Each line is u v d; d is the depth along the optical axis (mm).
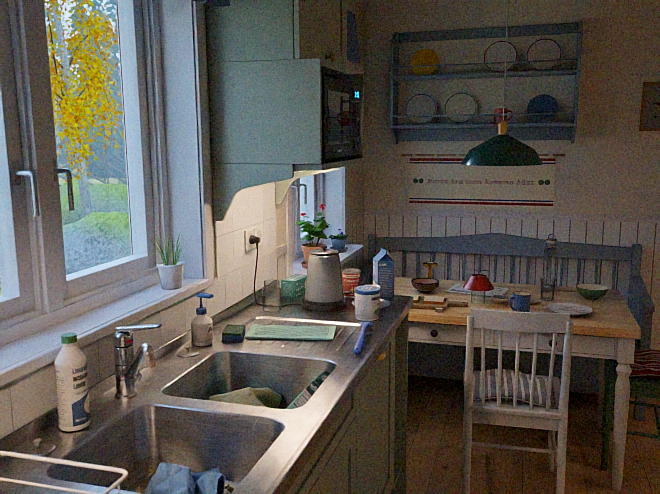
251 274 2643
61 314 1763
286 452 1406
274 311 2520
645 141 3906
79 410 1513
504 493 2917
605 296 3330
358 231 4352
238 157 2251
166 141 2222
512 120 4101
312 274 2528
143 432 1662
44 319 1702
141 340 1900
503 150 3026
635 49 3845
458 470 3112
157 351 1978
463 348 3878
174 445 1659
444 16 4120
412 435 3470
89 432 1512
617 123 3933
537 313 2552
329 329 2278
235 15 2173
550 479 3034
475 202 4239
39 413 1513
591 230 4070
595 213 4048
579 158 4024
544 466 3150
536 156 3072
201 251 2251
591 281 4118
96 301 1903
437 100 4213
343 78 2682
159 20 2158
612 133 3949
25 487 1283
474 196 4235
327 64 2427
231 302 2473
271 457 1385
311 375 1996
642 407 3629
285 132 2187
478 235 4214
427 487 2965
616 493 2921
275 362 2027
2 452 1170
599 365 3507
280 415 1590
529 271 4217
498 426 3573
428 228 4362
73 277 1870
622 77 3887
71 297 1829
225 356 2070
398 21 4206
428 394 4010
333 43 2516
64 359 1490
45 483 1296
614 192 3998
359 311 2389
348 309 2541
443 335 3055
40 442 1418
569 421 3635
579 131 4000
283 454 1398
